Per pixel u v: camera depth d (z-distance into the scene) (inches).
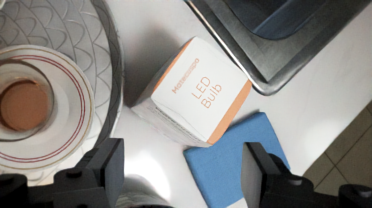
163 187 13.64
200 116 9.44
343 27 16.46
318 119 15.80
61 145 12.11
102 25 13.44
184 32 14.41
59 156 11.90
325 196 4.23
